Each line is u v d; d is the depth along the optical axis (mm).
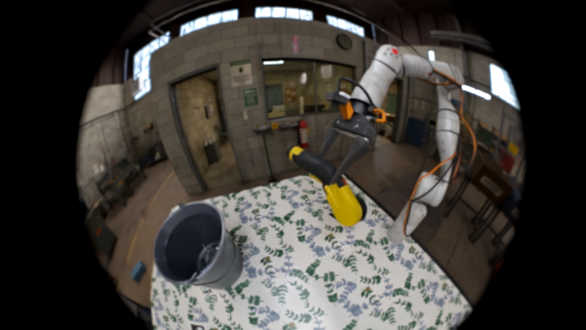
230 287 273
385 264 320
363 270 325
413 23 1951
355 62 1833
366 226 493
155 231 991
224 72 1281
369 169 2334
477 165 535
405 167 2277
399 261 309
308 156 296
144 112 2510
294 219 570
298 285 308
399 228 355
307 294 277
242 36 1083
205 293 219
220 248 230
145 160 3210
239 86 1470
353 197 247
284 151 2226
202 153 2571
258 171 2216
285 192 739
